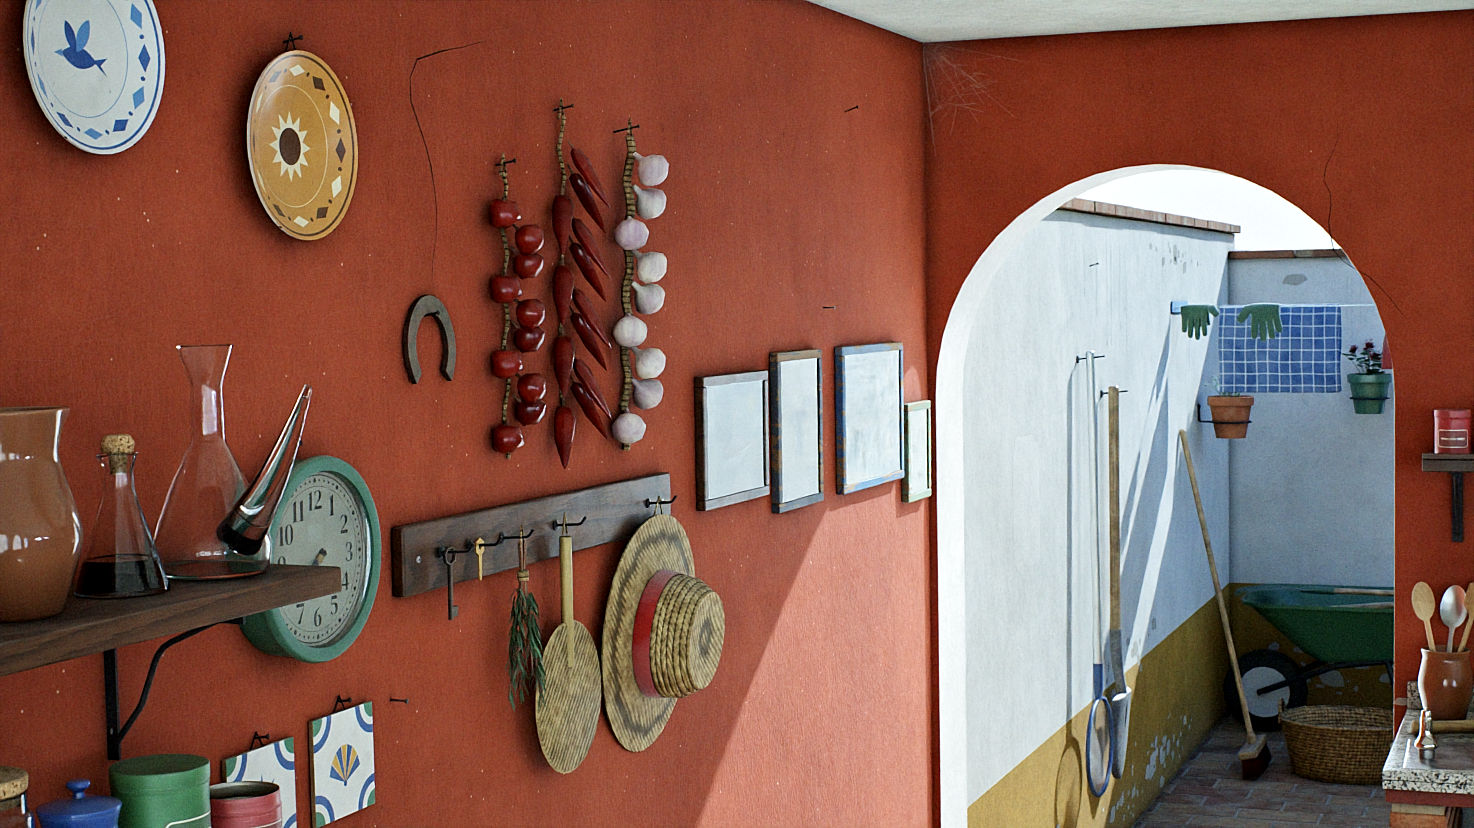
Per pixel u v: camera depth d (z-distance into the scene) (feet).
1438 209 14.088
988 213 15.296
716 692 11.776
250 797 7.120
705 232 11.596
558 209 9.750
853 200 13.948
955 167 15.370
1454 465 13.555
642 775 10.850
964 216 15.367
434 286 8.858
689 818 11.427
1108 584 21.571
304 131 7.916
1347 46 14.250
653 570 10.659
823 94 13.388
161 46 7.002
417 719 8.743
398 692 8.601
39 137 6.566
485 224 9.268
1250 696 27.527
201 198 7.350
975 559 16.807
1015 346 17.962
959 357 16.026
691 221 11.413
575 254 9.945
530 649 9.219
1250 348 25.233
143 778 6.475
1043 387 18.906
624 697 10.505
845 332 13.809
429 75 8.807
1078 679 20.302
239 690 7.574
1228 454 28.937
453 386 9.012
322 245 8.065
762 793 12.448
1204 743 26.938
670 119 11.143
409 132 8.660
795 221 12.922
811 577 13.222
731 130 11.943
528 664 9.667
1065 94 15.022
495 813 9.377
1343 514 28.453
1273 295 28.634
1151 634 23.771
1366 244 14.284
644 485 10.703
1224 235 28.531
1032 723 18.599
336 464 7.818
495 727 9.374
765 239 12.448
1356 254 14.313
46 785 6.609
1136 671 22.975
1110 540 21.199
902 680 15.012
